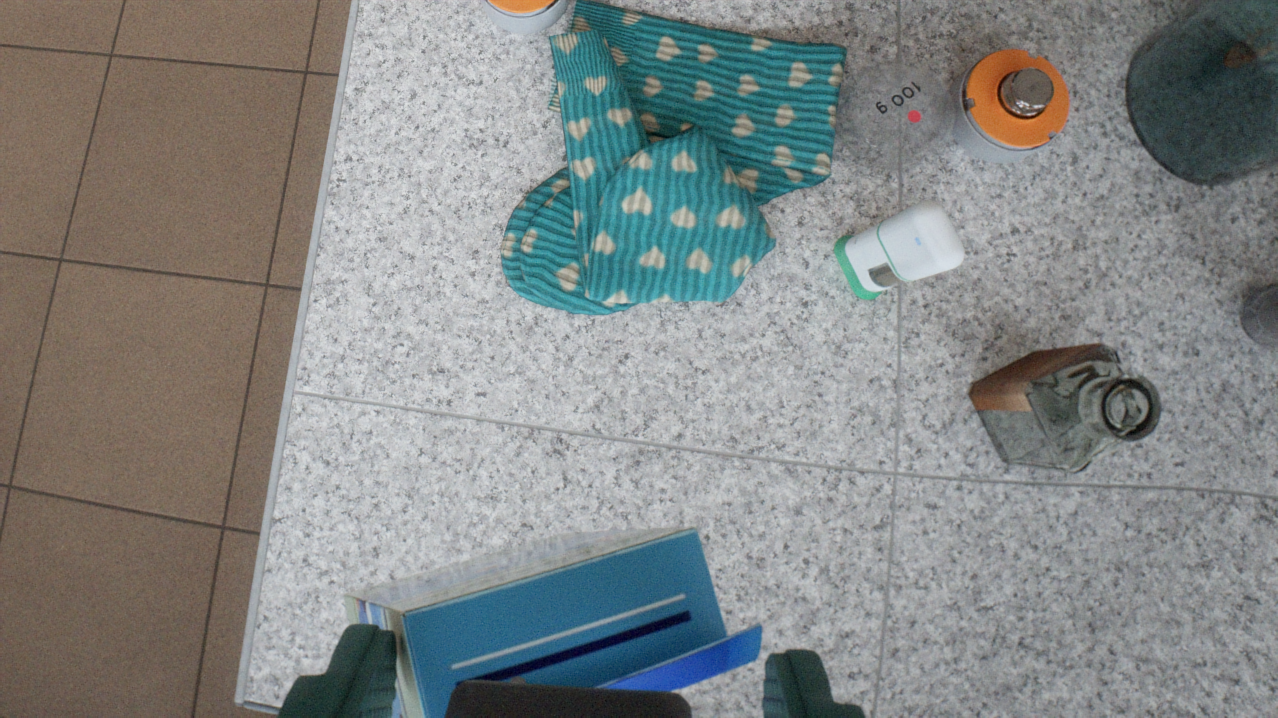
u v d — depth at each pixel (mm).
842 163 548
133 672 1302
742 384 519
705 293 523
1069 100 510
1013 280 518
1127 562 465
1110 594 461
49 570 1358
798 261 535
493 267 553
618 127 549
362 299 557
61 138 1558
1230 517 464
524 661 220
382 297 556
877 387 510
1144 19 550
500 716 129
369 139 585
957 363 509
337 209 575
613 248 533
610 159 547
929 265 413
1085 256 516
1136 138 531
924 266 419
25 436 1421
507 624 223
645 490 509
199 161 1517
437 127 582
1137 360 496
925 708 458
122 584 1341
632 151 544
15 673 1317
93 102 1570
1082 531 473
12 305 1484
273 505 530
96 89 1576
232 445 1382
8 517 1387
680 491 507
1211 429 478
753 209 530
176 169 1518
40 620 1337
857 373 514
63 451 1408
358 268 563
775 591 486
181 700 1284
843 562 486
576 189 547
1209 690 444
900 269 448
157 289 1464
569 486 514
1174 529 466
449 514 517
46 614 1339
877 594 479
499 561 280
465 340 543
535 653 221
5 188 1543
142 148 1536
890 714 459
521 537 510
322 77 1535
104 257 1489
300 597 513
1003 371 489
